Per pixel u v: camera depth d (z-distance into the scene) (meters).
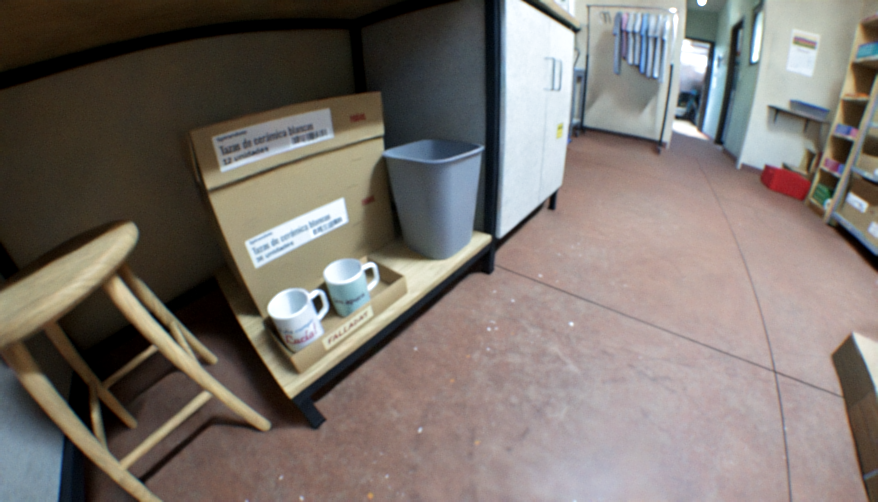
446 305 0.813
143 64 0.425
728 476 0.302
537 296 0.826
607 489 0.359
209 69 0.572
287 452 0.439
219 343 0.667
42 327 0.141
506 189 0.795
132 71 0.410
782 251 0.908
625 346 0.634
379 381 0.600
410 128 0.906
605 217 1.255
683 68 6.733
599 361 0.607
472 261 0.803
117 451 0.330
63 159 0.333
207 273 0.744
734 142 2.583
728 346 0.563
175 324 0.473
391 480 0.411
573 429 0.474
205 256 0.728
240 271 0.500
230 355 0.636
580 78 3.077
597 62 2.852
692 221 1.202
